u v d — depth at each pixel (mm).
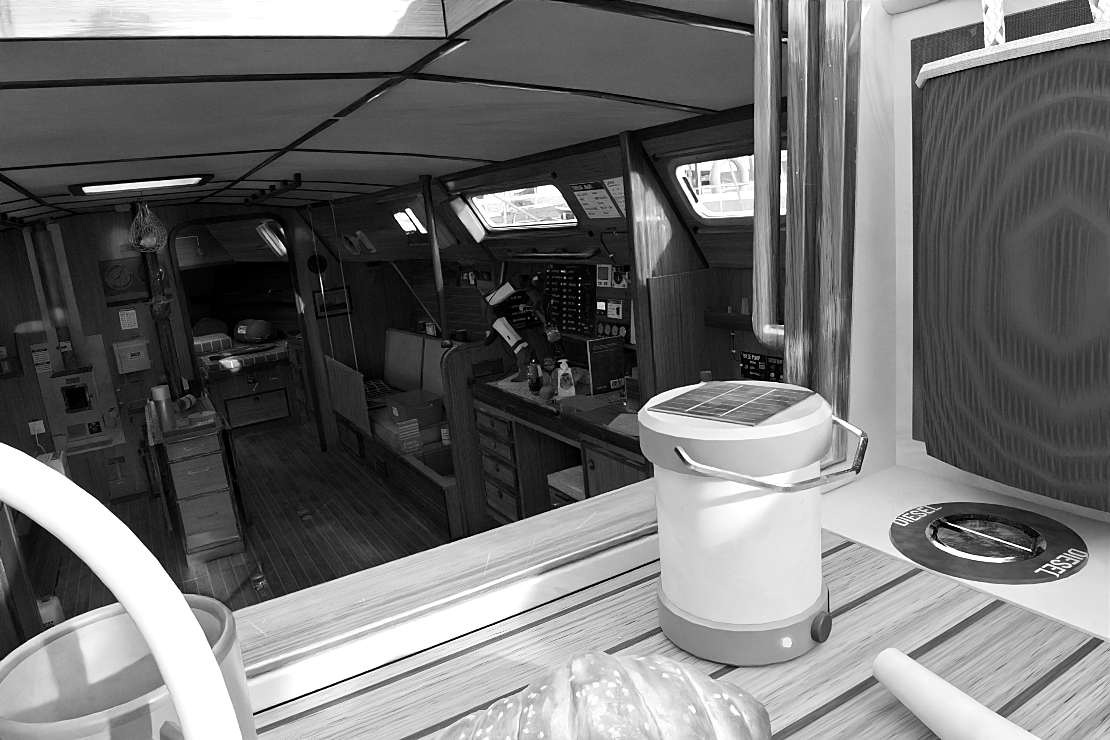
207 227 6577
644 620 405
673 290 2351
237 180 3634
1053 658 334
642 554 463
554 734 258
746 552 341
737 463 326
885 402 566
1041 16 426
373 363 5839
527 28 1195
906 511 494
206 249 6619
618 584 446
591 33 1229
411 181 3822
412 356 5372
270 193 4019
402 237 4680
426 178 3502
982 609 379
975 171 415
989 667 333
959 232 428
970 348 436
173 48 1096
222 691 167
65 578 3909
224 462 3917
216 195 4592
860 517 499
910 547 446
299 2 1000
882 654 317
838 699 325
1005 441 431
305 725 345
